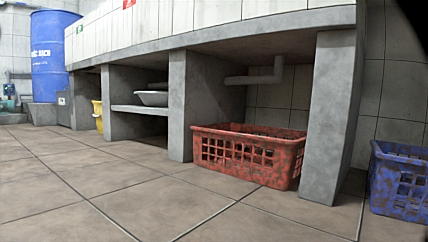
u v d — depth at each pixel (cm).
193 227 48.1
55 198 58.3
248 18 64.0
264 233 46.5
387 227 47.1
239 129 109.2
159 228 47.2
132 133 147.9
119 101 136.7
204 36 75.6
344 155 61.1
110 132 135.8
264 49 81.2
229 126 112.2
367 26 84.3
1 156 95.0
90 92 178.0
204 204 59.0
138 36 100.0
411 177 80.9
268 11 59.6
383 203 52.1
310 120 59.5
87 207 54.6
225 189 69.5
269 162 100.3
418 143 77.8
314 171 60.6
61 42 204.4
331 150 56.9
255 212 55.6
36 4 228.9
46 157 97.2
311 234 45.9
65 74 213.4
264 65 117.4
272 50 81.9
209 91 101.7
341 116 54.1
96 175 77.7
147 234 44.9
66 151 109.6
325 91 55.8
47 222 46.5
